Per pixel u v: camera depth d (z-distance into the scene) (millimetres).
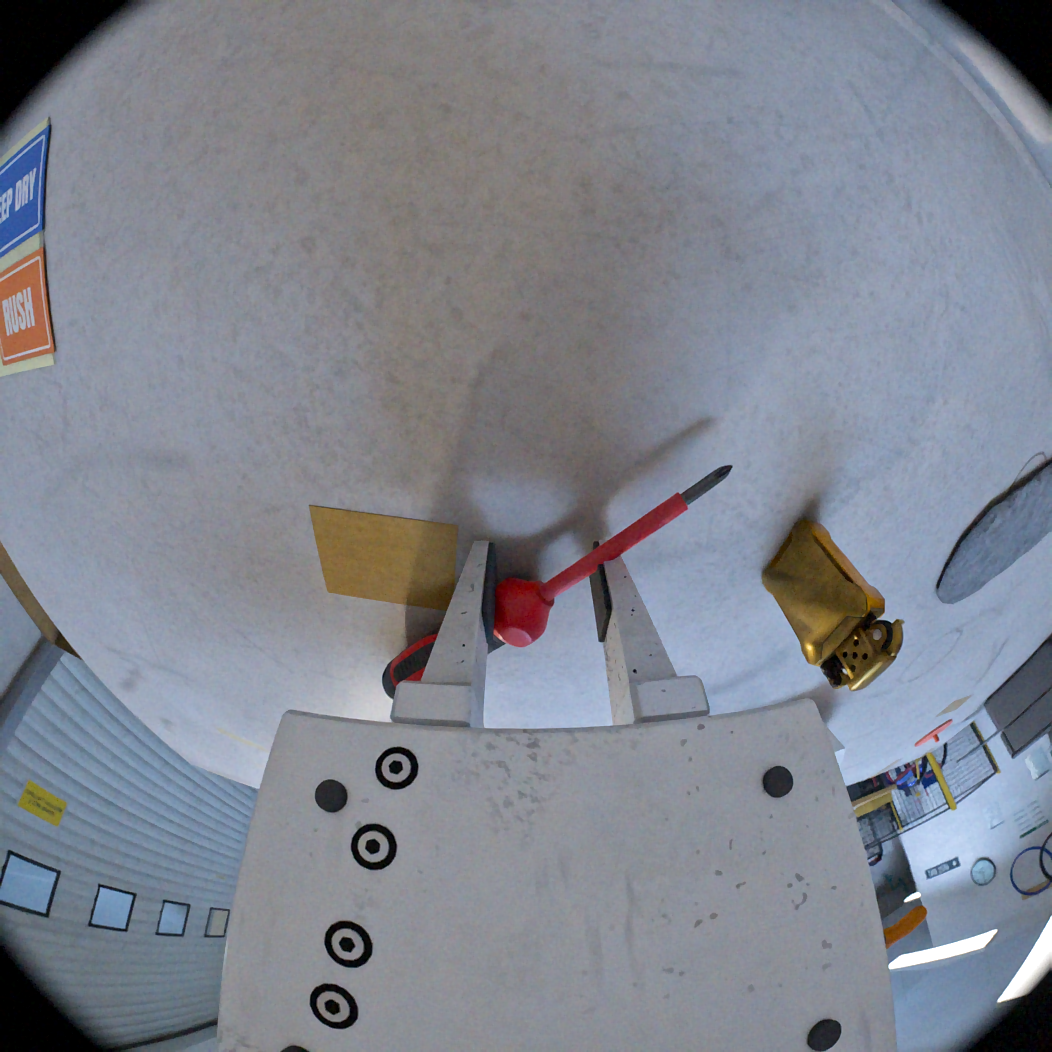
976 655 265
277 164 62
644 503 135
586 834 51
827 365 101
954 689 322
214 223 69
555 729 67
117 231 58
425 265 87
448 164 70
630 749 62
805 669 216
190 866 1171
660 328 99
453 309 95
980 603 196
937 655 240
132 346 86
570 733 65
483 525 140
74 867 451
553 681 205
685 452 123
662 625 177
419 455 123
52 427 96
